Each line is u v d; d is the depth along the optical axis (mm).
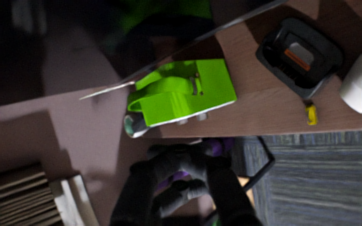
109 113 862
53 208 585
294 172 891
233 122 445
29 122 646
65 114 738
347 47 241
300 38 279
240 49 387
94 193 777
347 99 222
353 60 239
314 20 268
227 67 422
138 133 693
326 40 252
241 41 381
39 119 671
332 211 762
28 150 634
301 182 869
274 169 976
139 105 424
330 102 281
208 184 120
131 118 679
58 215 585
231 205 93
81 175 753
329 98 281
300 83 285
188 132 570
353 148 662
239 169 1156
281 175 950
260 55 308
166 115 339
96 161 801
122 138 890
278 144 934
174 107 318
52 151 691
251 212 88
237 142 1127
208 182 122
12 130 603
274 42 317
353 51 236
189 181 170
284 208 965
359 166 650
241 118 426
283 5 298
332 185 751
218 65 384
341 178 715
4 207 481
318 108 298
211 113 489
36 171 574
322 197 794
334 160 731
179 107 314
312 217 845
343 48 246
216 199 104
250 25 356
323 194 789
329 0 241
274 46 316
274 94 356
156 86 316
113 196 829
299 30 279
